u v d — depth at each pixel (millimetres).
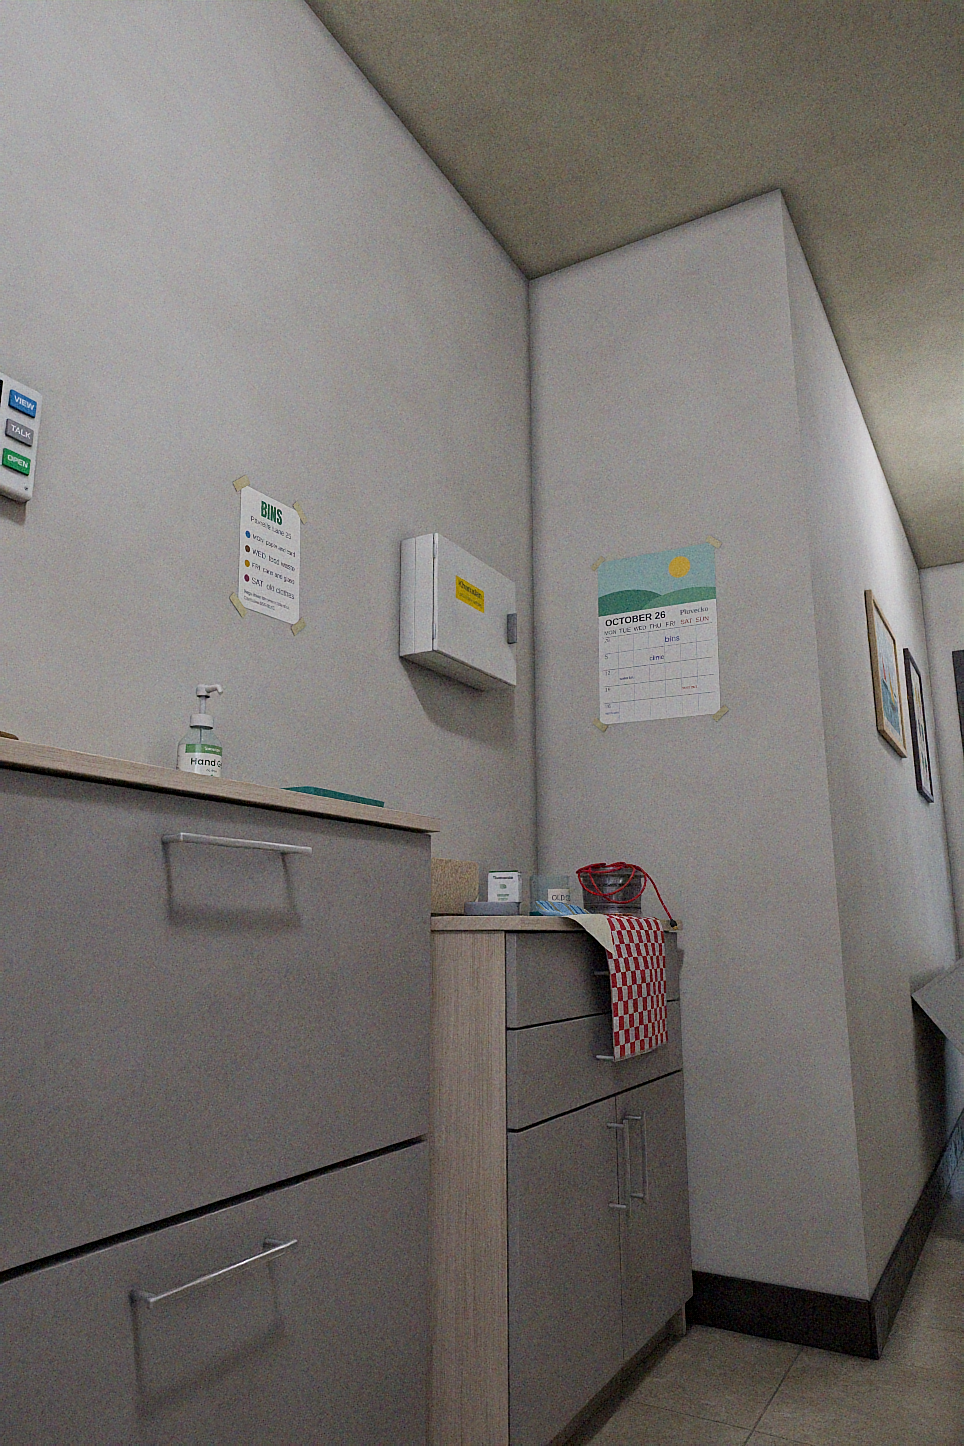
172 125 1554
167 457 1466
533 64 2062
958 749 4702
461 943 1523
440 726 2066
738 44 2017
